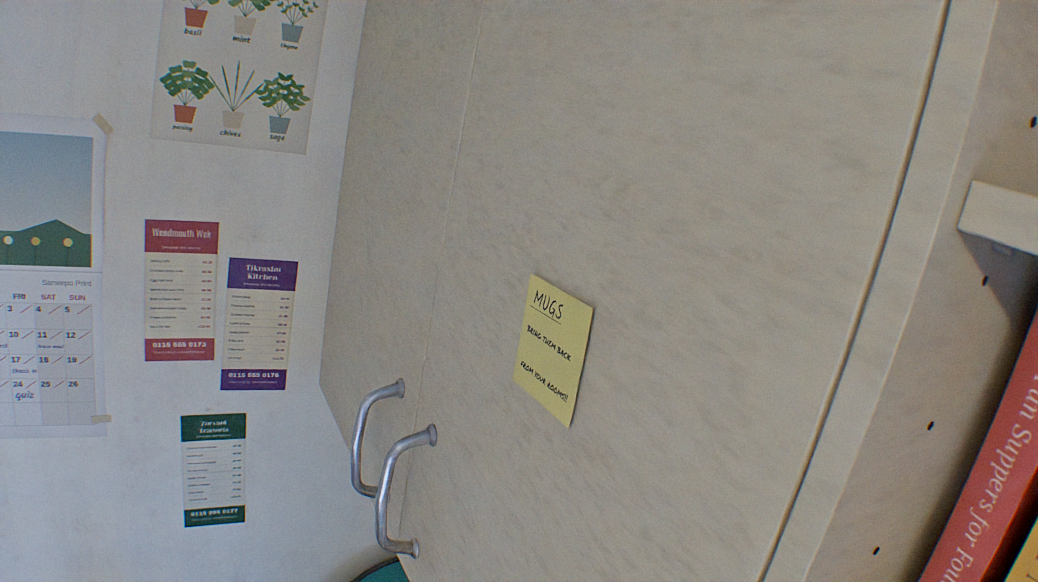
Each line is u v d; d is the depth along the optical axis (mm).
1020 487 252
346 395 871
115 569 996
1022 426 254
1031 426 250
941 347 246
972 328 255
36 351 839
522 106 476
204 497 1029
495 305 504
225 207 904
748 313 292
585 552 393
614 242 379
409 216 675
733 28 301
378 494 597
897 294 230
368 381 785
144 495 981
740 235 297
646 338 352
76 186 801
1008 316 269
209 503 1037
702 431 314
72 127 776
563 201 426
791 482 267
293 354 1023
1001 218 207
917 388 248
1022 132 227
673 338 334
